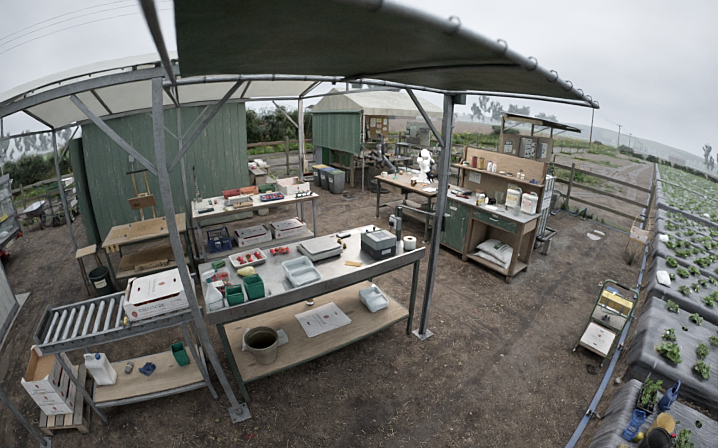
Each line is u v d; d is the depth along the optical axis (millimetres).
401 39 595
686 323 1676
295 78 1211
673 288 2311
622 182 4975
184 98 2968
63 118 1969
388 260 2064
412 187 4530
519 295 3099
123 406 1347
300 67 1035
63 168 8430
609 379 1701
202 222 4720
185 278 1203
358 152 6813
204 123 1083
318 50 724
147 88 2308
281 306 1684
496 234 3952
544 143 5761
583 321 2513
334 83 1360
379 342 2464
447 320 2749
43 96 568
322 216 5504
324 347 2042
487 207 3506
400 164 10461
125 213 3800
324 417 1693
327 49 721
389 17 410
